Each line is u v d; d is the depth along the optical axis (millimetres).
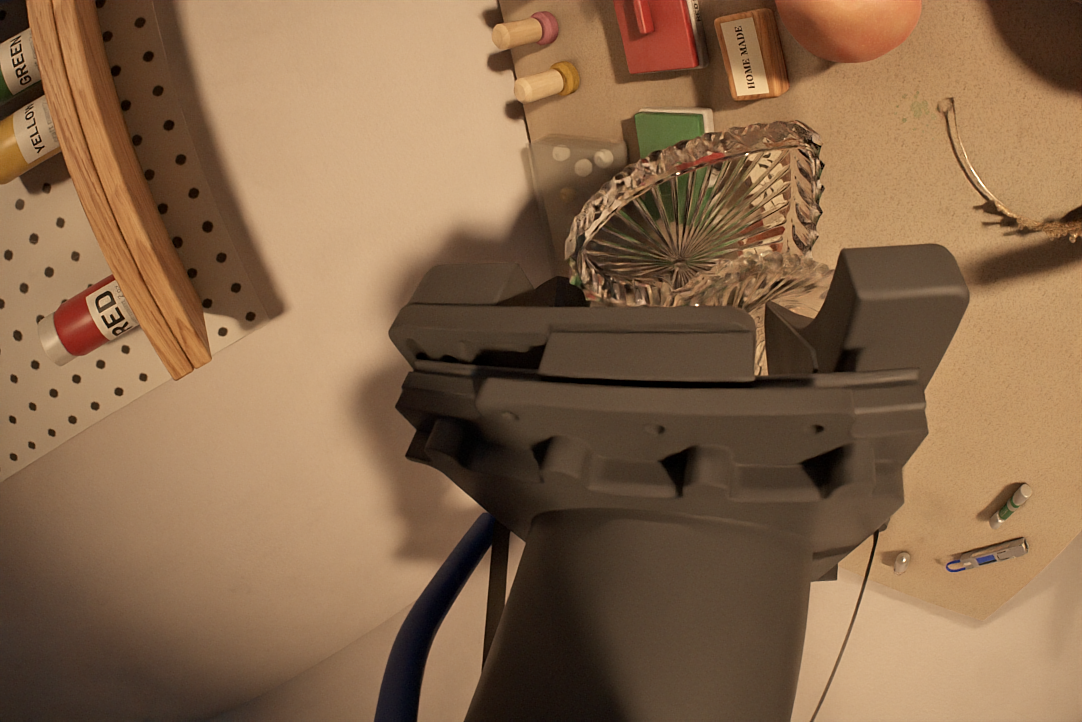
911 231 233
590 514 66
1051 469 167
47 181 193
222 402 332
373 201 399
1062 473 158
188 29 265
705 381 54
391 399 447
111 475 261
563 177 468
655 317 63
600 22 349
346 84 361
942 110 190
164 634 282
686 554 55
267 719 327
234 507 344
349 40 353
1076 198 134
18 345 185
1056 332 161
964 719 146
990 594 214
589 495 63
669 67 301
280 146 335
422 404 72
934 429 254
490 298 78
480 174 469
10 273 179
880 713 218
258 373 352
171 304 188
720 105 306
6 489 184
